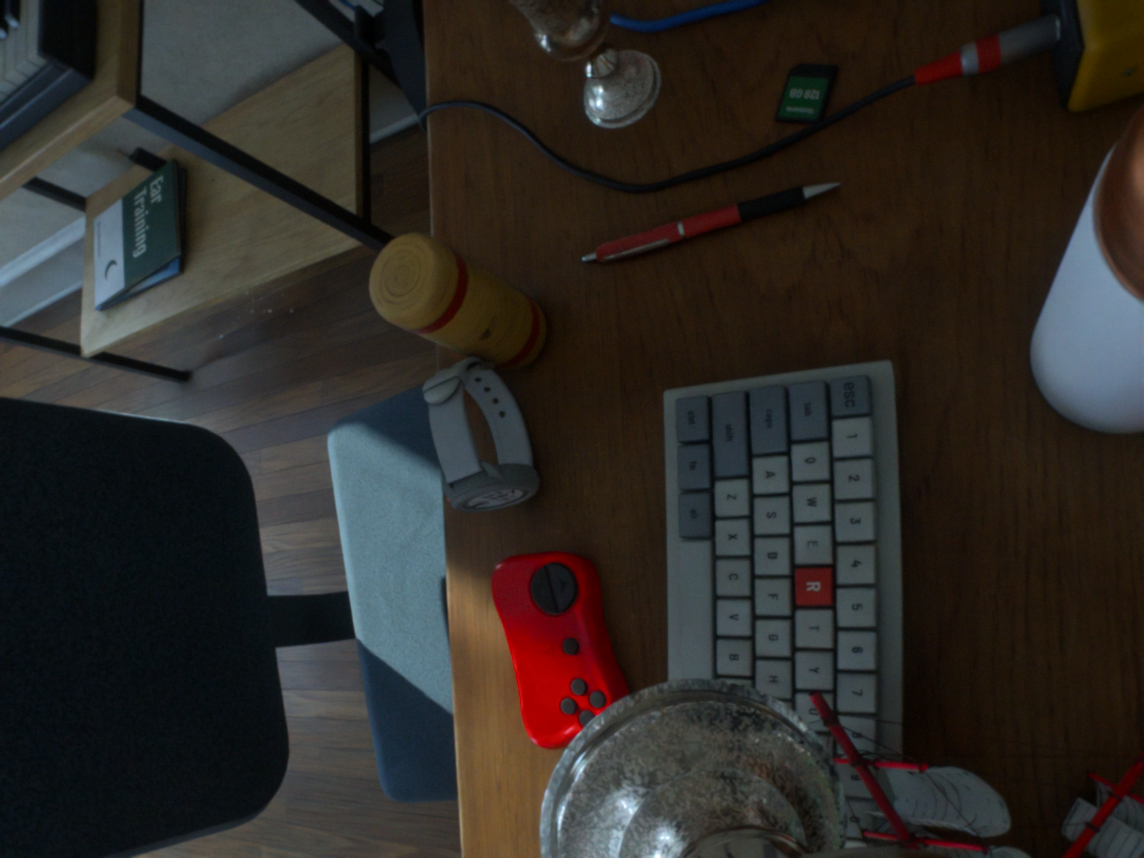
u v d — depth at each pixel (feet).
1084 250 0.665
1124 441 0.987
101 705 2.011
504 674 1.487
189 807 2.160
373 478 2.827
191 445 2.437
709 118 1.299
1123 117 0.989
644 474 1.354
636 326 1.366
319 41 3.989
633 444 1.365
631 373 1.369
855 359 1.177
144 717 2.104
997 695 1.064
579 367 1.421
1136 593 0.977
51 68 2.385
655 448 1.344
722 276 1.287
